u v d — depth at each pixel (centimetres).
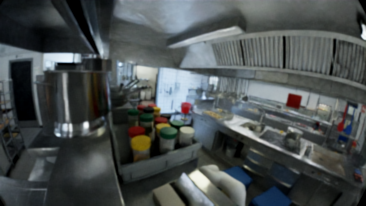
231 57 146.3
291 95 125.6
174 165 48.4
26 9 35.5
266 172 147.1
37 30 89.7
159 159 41.2
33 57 176.0
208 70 342.6
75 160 27.2
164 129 47.5
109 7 23.3
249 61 129.3
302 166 103.5
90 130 43.5
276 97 484.5
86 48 185.2
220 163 230.1
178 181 35.7
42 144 27.2
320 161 94.2
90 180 22.6
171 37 160.2
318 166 84.0
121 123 85.0
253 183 168.6
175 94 494.1
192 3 73.4
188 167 50.3
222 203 32.2
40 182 18.1
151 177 42.0
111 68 75.0
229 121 245.1
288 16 56.1
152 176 42.6
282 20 64.1
